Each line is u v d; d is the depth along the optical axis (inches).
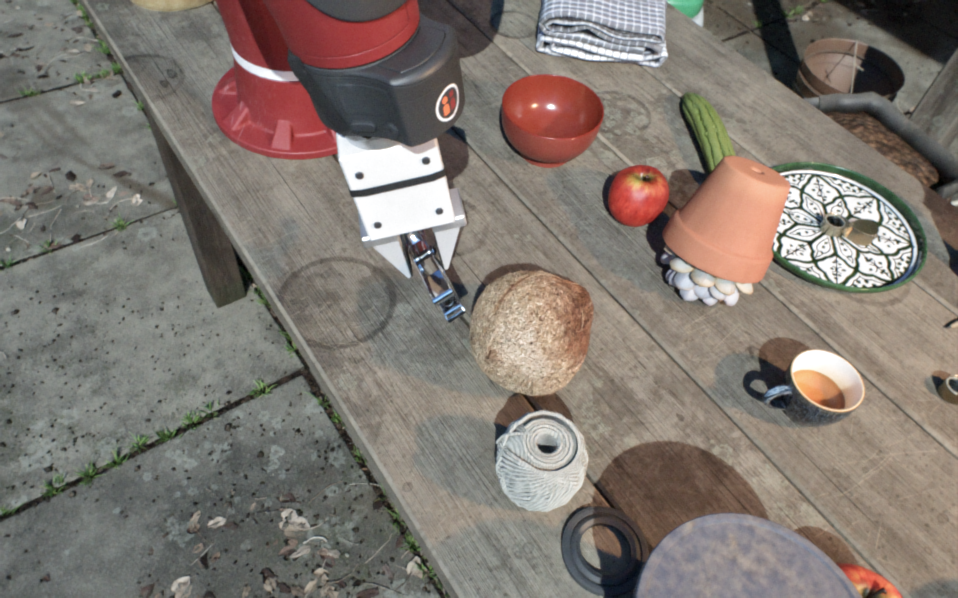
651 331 29.57
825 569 19.25
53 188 73.39
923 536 25.08
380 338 28.26
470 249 31.46
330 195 32.80
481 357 25.10
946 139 63.16
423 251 24.36
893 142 59.00
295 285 29.53
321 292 29.41
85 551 52.33
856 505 25.56
